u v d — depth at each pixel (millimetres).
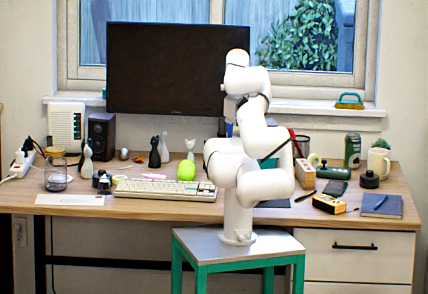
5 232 3845
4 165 4497
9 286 3894
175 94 4160
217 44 4107
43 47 4370
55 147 3940
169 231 4530
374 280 3805
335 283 3815
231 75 3468
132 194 3881
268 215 3759
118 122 4429
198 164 4282
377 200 3886
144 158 4337
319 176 4156
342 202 3801
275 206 3837
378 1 4361
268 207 3830
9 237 3849
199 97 4158
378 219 3745
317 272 3808
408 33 4285
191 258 3552
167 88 4156
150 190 3886
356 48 4453
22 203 3804
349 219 3739
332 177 4144
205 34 4100
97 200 3850
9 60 4390
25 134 4461
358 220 3732
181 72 4139
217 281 4572
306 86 4493
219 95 4153
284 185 3289
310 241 3782
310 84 4498
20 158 4105
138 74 4149
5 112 4442
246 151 3300
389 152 4285
